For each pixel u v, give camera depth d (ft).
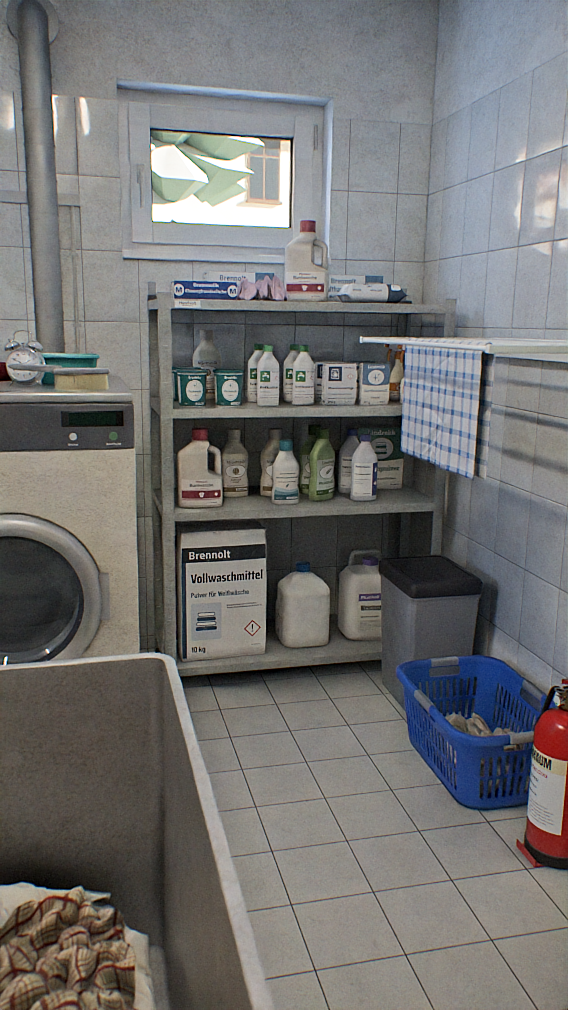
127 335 10.332
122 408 7.678
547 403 8.269
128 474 7.845
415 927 6.205
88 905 3.799
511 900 6.515
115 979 3.473
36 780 4.409
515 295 8.793
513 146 8.742
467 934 6.149
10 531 7.552
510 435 8.995
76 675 4.342
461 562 10.278
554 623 8.302
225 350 10.662
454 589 9.142
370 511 10.011
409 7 10.291
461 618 9.284
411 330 11.201
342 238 10.706
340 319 10.933
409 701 8.608
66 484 7.728
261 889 6.578
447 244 10.335
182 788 3.689
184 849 3.665
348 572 10.842
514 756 7.508
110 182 9.904
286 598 10.400
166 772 4.409
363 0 10.146
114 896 4.659
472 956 5.942
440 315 10.601
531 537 8.657
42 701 4.327
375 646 10.634
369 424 11.353
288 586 10.470
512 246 8.822
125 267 10.152
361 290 9.493
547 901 6.516
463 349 6.483
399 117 10.550
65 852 4.534
